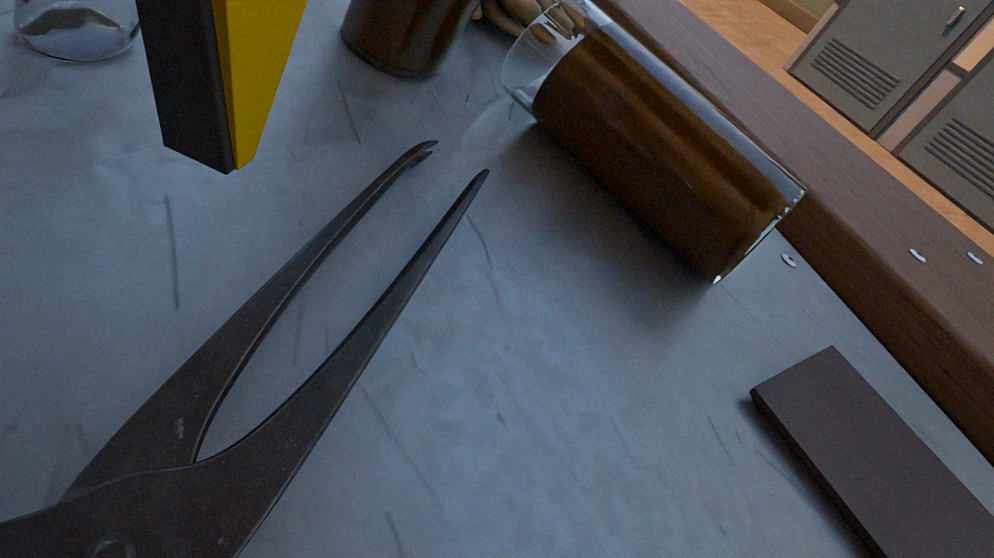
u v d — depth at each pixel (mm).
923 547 170
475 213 221
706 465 169
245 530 104
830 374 220
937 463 204
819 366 221
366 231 190
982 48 3881
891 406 229
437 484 134
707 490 163
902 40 4269
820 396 207
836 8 4770
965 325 272
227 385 126
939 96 4022
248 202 180
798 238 333
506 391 162
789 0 7675
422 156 231
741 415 192
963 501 193
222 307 148
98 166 168
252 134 93
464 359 165
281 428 120
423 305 175
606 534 141
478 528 130
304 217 184
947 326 268
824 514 172
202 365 127
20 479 105
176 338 137
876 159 3917
